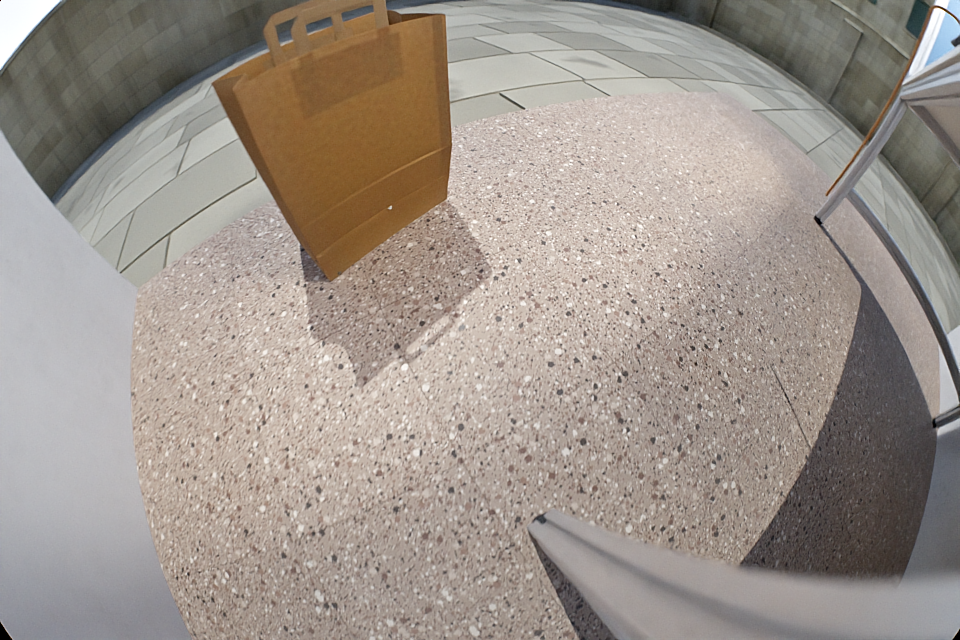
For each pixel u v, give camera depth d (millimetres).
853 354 506
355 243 577
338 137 387
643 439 452
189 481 379
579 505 406
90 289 380
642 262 625
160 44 1530
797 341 531
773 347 526
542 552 372
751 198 783
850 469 359
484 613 325
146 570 232
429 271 604
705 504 388
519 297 578
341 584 335
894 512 245
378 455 440
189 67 2051
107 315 432
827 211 713
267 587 312
